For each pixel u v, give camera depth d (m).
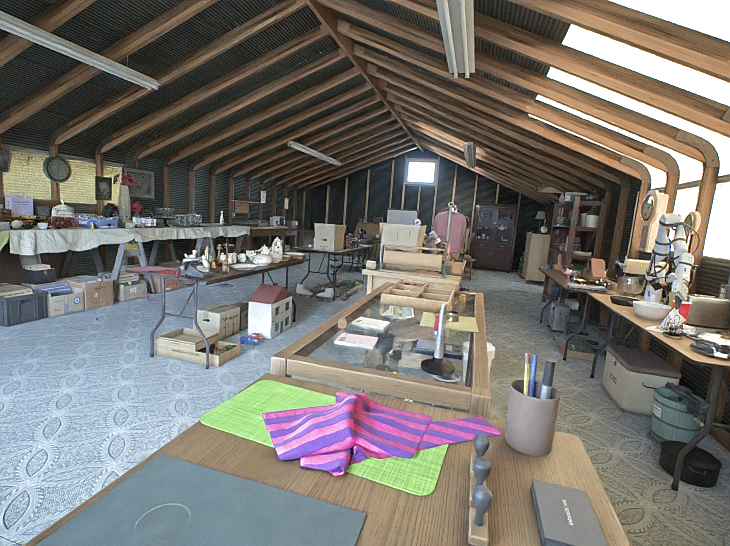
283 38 4.342
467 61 2.820
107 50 3.666
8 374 2.707
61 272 4.958
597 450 2.300
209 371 2.992
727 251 2.764
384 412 0.731
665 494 1.952
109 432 2.128
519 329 4.863
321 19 3.911
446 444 0.648
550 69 3.067
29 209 4.433
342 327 1.171
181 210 7.072
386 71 5.343
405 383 0.824
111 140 5.276
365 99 6.684
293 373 0.898
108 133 5.241
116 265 4.763
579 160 4.817
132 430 2.161
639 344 3.292
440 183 11.245
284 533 0.446
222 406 0.718
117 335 3.623
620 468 2.140
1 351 3.080
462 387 0.813
